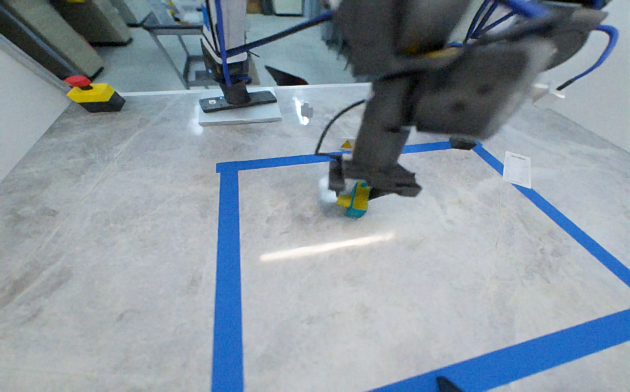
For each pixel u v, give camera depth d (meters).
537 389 0.207
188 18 1.244
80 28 2.530
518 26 0.102
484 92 0.113
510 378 0.211
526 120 0.537
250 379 0.201
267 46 3.076
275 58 2.800
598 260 0.298
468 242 0.306
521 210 0.349
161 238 0.286
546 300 0.260
